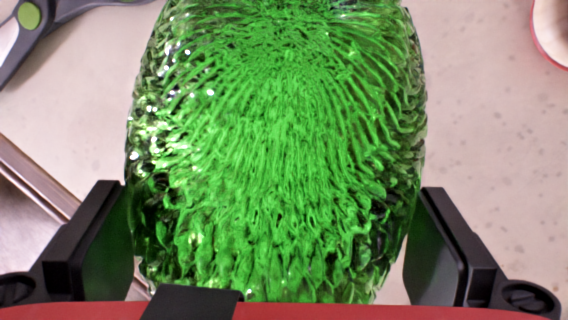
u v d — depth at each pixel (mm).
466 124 302
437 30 296
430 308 76
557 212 298
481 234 313
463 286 110
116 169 376
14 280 104
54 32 366
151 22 344
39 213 1365
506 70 290
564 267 303
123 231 138
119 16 349
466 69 296
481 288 108
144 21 345
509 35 286
